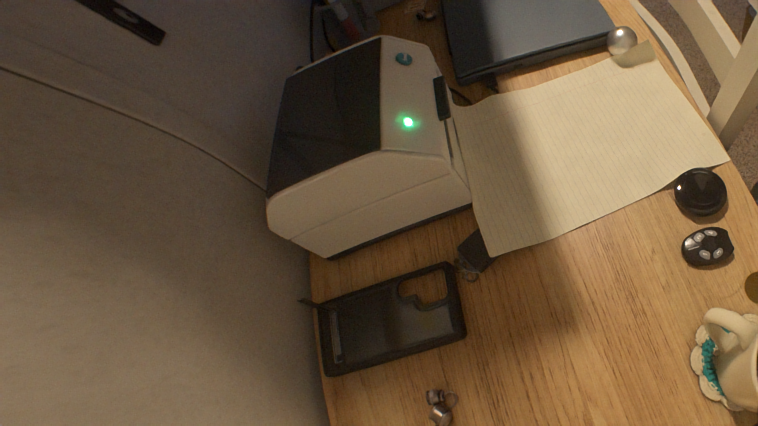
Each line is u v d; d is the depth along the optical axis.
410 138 0.278
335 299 0.328
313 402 0.301
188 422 0.172
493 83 0.432
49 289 0.148
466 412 0.309
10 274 0.143
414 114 0.292
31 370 0.139
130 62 0.202
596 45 0.467
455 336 0.321
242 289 0.250
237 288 0.244
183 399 0.173
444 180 0.316
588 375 0.325
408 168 0.281
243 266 0.259
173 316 0.181
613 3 0.514
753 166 1.287
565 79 0.451
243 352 0.230
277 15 0.367
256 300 0.266
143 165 0.189
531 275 0.358
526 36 0.447
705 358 0.328
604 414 0.313
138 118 0.193
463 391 0.316
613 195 0.391
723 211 0.389
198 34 0.250
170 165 0.204
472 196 0.363
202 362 0.190
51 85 0.171
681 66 0.513
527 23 0.457
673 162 0.404
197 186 0.221
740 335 0.254
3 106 0.159
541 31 0.450
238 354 0.224
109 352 0.155
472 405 0.311
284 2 0.385
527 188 0.391
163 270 0.183
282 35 0.377
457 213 0.380
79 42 0.187
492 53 0.434
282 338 0.289
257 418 0.219
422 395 0.312
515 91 0.435
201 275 0.208
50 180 0.159
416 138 0.282
